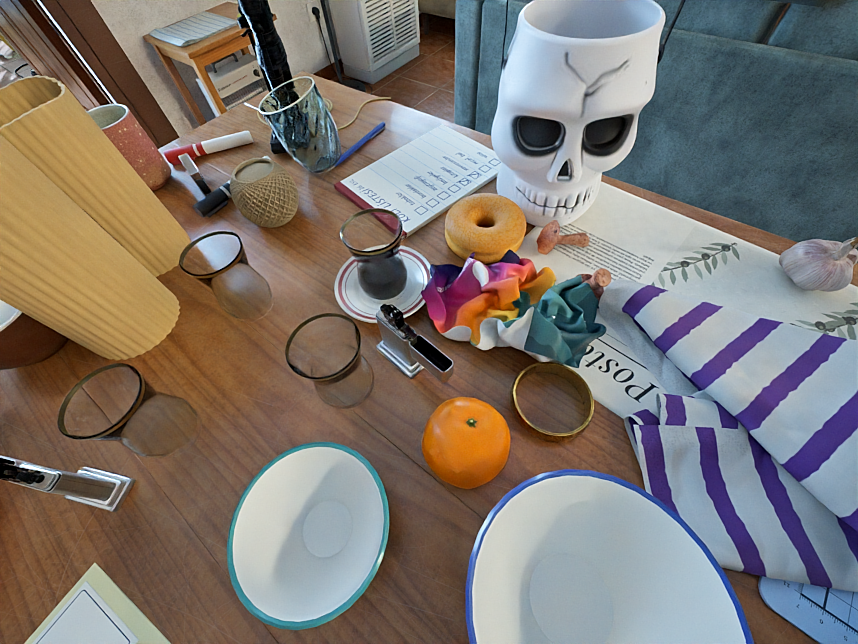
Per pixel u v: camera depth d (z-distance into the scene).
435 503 0.284
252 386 0.351
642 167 1.320
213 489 0.302
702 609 0.206
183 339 0.386
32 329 0.344
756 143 1.075
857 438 0.266
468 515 0.278
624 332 0.352
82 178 0.337
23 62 2.852
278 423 0.329
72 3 1.316
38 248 0.271
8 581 0.276
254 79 1.713
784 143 1.036
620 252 0.409
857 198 1.021
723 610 0.196
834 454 0.262
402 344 0.308
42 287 0.286
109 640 0.250
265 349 0.373
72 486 0.264
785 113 0.993
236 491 0.300
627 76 0.304
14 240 0.258
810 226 1.131
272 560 0.254
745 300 0.364
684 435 0.285
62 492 0.259
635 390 0.322
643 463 0.283
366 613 0.250
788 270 0.359
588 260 0.406
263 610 0.218
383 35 2.116
